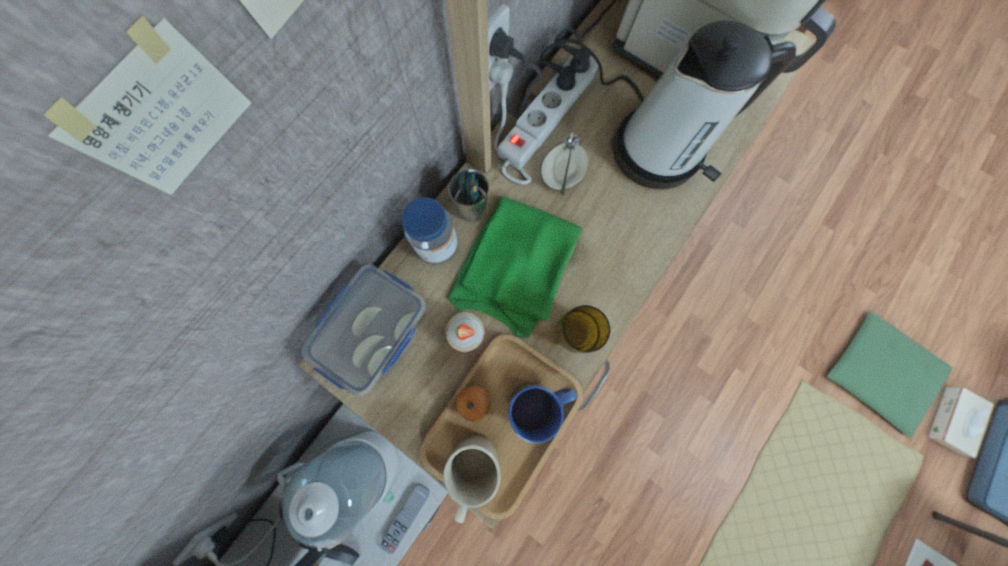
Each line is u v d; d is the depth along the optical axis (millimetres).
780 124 1631
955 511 1279
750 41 462
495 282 618
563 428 560
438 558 1288
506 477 560
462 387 578
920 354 1353
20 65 184
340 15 312
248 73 278
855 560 1251
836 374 1359
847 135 1611
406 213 532
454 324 562
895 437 1336
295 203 404
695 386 1393
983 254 1477
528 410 573
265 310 476
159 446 463
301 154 369
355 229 539
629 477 1329
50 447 332
